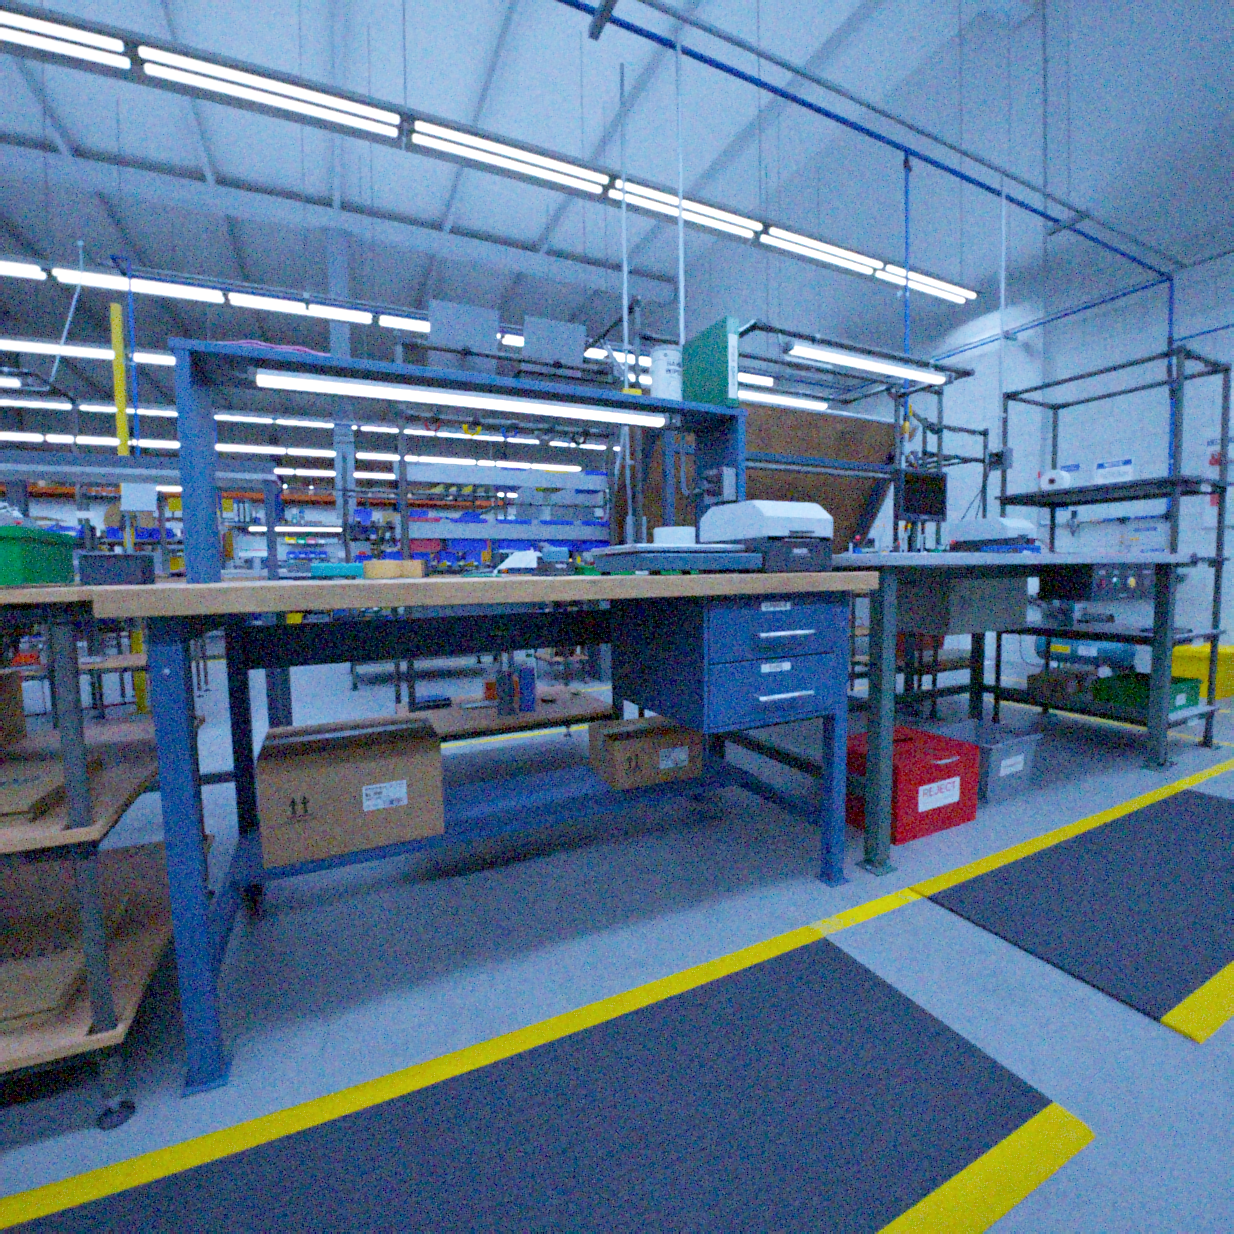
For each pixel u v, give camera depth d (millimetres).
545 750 2809
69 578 1351
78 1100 912
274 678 1998
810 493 3169
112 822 888
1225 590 3850
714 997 1138
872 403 6408
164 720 896
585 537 2419
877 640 1581
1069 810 1988
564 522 2379
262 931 1382
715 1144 835
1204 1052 966
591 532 2430
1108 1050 983
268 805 1286
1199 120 3854
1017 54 4887
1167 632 2294
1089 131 4456
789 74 5860
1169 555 2189
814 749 2749
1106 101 4336
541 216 8263
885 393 6249
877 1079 937
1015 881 1529
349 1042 1045
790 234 4184
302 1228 723
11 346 5695
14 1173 789
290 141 6649
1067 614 2795
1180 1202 729
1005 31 4959
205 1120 884
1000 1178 769
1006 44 4961
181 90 2737
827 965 1222
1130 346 4261
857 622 6148
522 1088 936
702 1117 879
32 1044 829
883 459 3239
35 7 2345
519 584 1081
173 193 6880
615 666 1748
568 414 1704
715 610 1324
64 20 2327
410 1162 812
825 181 6922
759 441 2843
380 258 9270
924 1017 1067
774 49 5562
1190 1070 932
